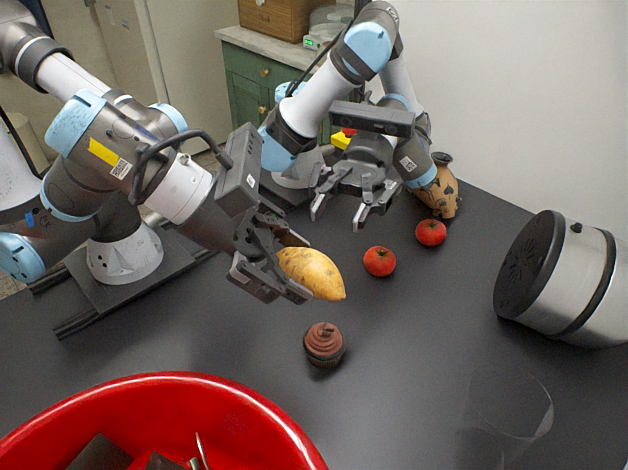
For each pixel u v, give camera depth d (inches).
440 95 38.08
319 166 24.99
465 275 30.92
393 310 28.47
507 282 26.68
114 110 14.97
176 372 18.90
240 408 18.18
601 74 28.48
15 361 25.57
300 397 23.77
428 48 36.88
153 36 89.62
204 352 26.01
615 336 22.71
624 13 26.19
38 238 22.03
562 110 31.24
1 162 20.10
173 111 20.91
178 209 16.13
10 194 20.78
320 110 28.71
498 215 36.31
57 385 24.36
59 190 16.66
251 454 19.58
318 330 24.41
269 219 19.47
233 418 18.85
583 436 22.08
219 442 20.36
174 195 15.83
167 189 15.67
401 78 30.04
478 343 26.46
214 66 102.39
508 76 32.99
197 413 19.50
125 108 19.63
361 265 31.74
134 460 20.66
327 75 27.13
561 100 30.99
